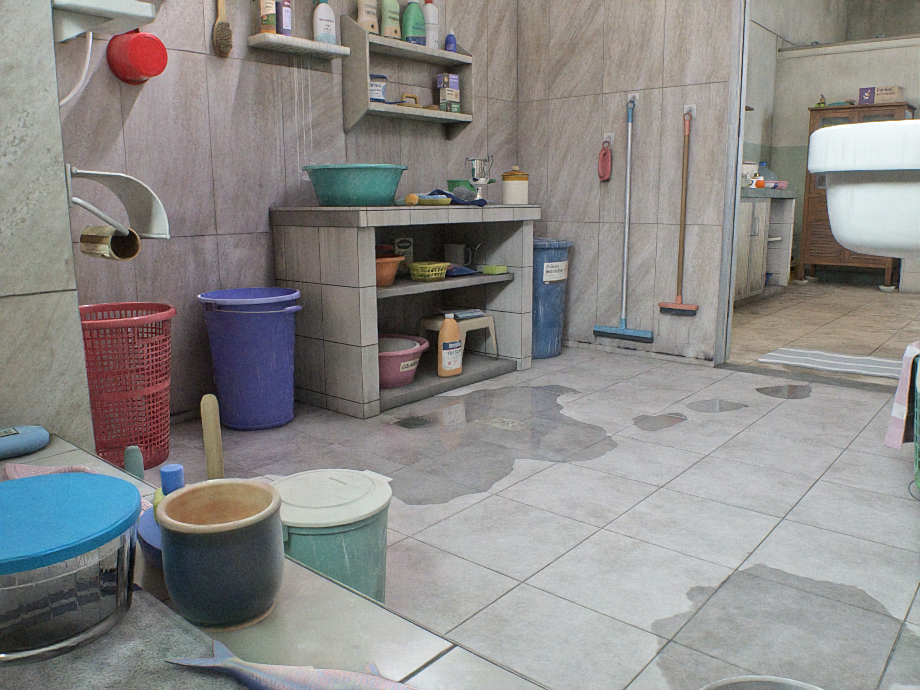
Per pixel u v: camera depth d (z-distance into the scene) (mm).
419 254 3266
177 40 2278
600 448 2179
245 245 2575
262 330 2295
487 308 3239
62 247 897
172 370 2422
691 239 3188
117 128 2173
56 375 912
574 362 3336
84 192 2125
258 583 482
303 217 2510
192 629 480
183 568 468
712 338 3199
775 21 6410
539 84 3563
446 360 2868
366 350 2454
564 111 3497
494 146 3572
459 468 2027
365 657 459
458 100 3195
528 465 2045
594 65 3353
